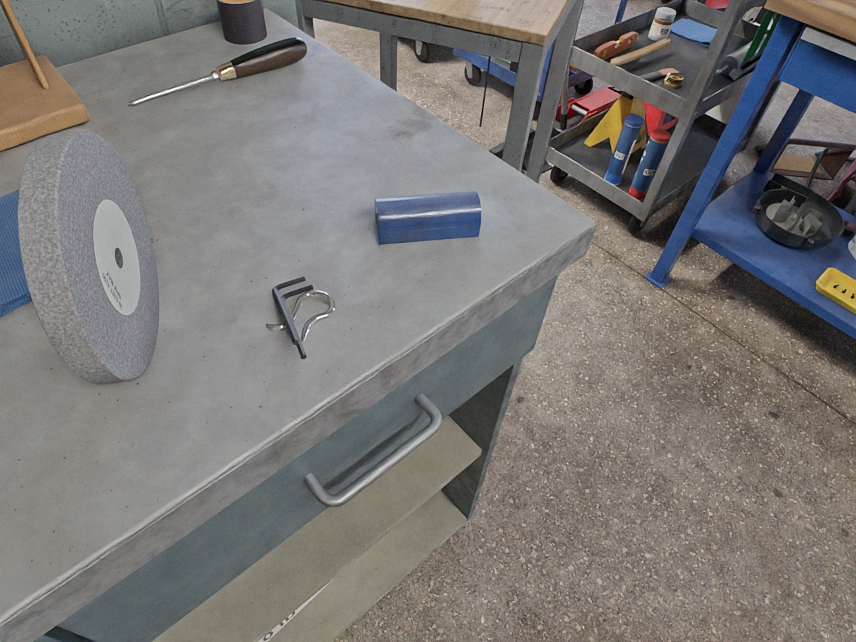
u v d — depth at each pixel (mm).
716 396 1444
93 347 282
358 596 1008
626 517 1225
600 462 1310
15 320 394
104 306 302
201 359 379
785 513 1242
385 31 829
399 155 546
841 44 1032
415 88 2439
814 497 1269
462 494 1062
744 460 1326
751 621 1092
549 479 1277
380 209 445
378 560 1051
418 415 521
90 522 303
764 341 1573
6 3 498
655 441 1351
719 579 1144
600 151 1950
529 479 1275
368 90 627
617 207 1945
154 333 383
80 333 273
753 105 1238
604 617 1090
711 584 1137
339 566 761
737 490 1275
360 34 2782
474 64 2348
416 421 527
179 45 687
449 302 422
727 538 1201
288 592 736
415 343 397
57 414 346
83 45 650
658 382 1466
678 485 1279
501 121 2287
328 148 549
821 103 2526
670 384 1463
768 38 1296
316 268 440
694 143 2013
